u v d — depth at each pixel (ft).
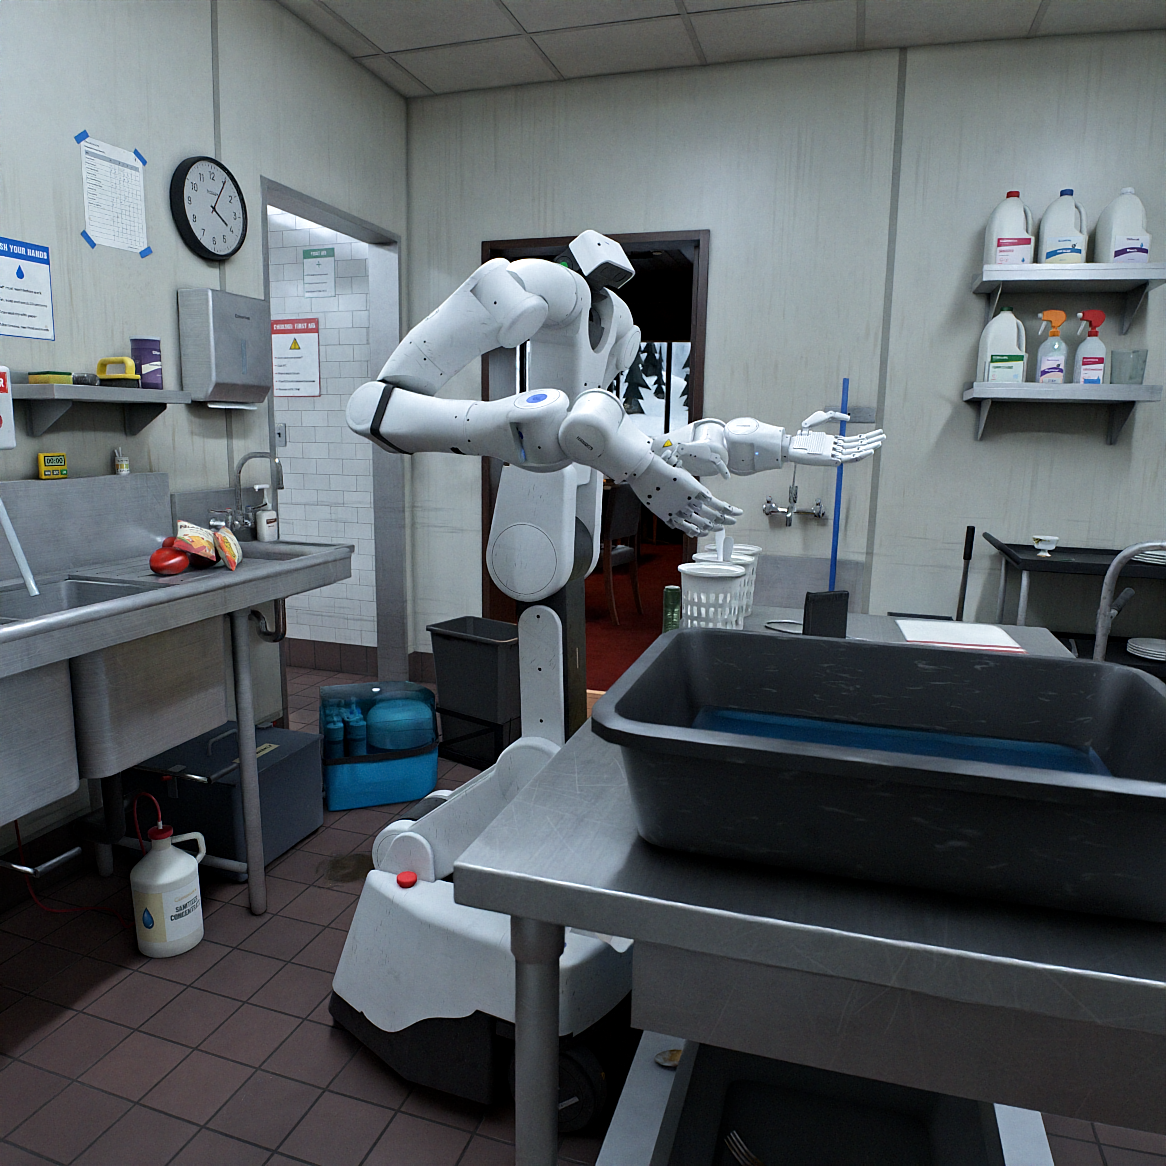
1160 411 10.043
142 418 7.848
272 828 7.878
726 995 2.432
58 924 6.836
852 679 3.168
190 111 8.295
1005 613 10.982
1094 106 9.695
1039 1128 4.019
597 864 2.312
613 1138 3.970
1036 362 10.370
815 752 2.071
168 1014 5.824
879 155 10.501
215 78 8.565
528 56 10.774
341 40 10.334
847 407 11.125
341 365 13.306
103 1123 4.845
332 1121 4.949
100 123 7.300
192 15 8.184
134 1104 5.003
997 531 10.844
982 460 10.755
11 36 6.410
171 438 8.452
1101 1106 2.156
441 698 10.607
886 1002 2.289
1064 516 10.571
